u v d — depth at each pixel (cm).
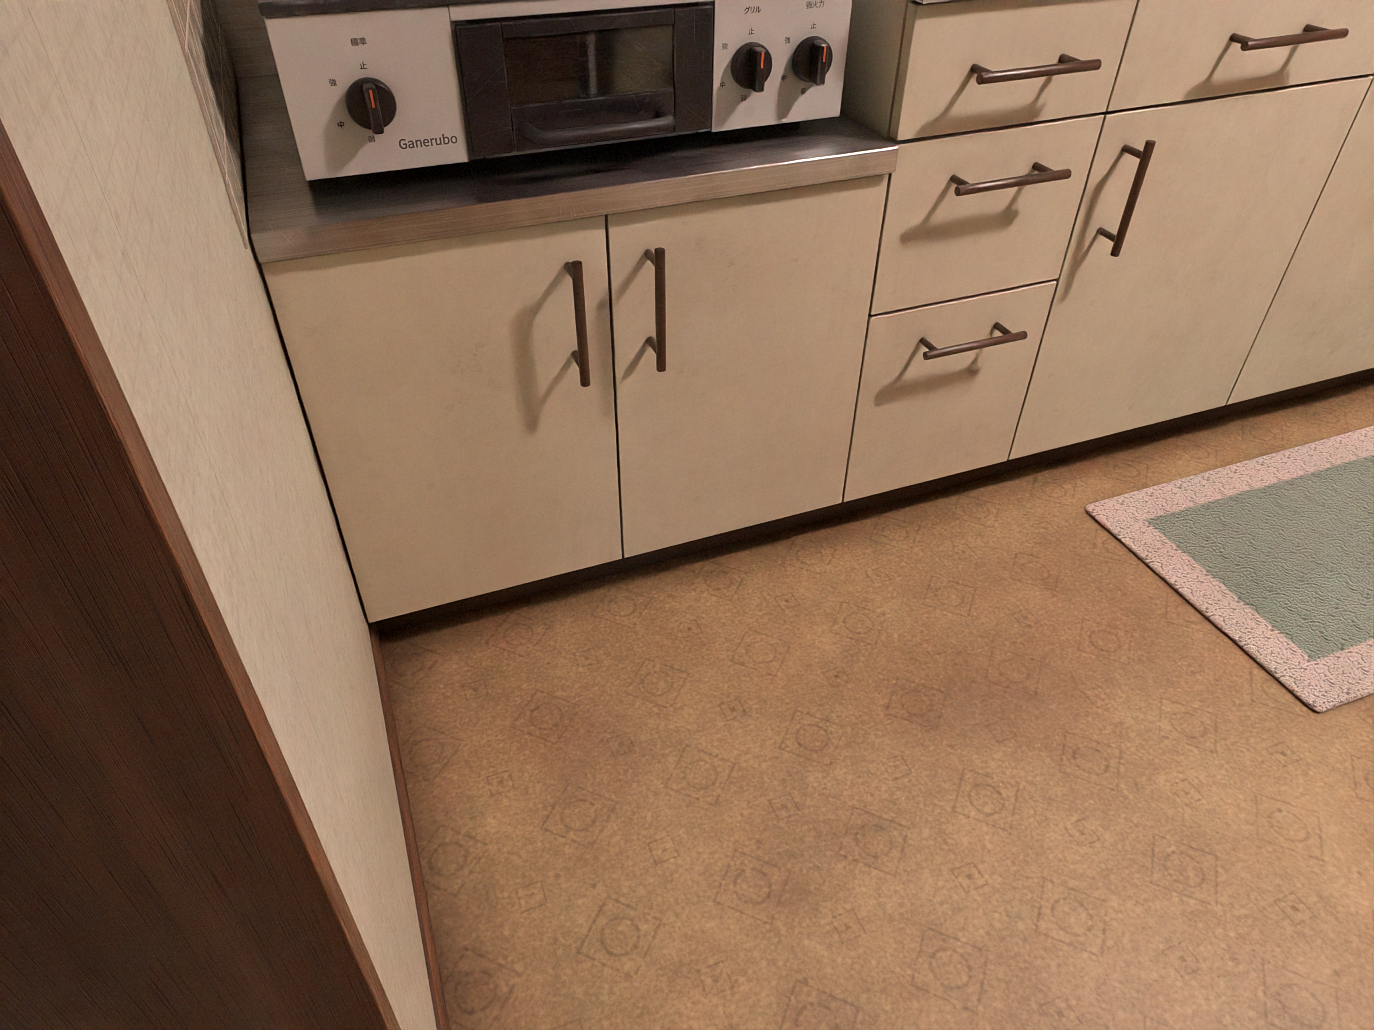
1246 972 97.2
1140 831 109.4
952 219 118.0
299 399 102.4
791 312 117.4
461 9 88.2
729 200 105.0
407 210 92.3
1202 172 128.9
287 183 97.5
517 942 98.9
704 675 126.9
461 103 93.1
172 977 40.9
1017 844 108.0
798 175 105.0
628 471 123.2
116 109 41.1
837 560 144.8
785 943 98.9
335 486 108.4
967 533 150.0
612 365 113.7
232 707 33.1
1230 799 112.8
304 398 100.6
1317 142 133.5
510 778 114.3
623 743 118.3
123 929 37.9
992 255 124.0
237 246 77.2
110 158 37.4
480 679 126.2
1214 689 125.8
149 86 52.0
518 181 98.6
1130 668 128.5
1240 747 118.6
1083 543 148.3
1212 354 153.8
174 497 34.0
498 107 93.9
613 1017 93.2
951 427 141.2
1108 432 156.1
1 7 27.9
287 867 39.3
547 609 136.3
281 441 74.0
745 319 115.5
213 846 36.9
